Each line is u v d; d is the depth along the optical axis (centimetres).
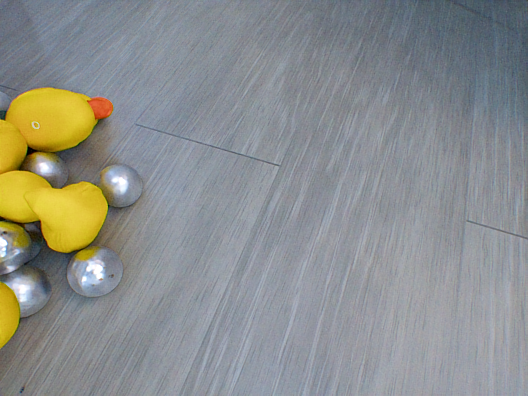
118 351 25.5
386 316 26.2
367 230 30.1
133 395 23.9
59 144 31.9
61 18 50.7
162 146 36.2
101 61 44.6
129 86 41.6
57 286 28.4
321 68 42.0
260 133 36.7
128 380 24.5
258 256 29.2
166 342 25.8
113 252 27.1
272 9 49.5
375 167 33.7
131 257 29.6
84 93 41.3
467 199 31.4
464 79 40.1
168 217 31.6
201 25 48.0
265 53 44.0
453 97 38.5
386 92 39.3
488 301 26.4
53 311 27.3
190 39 46.3
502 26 45.4
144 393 24.0
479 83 39.6
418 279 27.6
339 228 30.3
